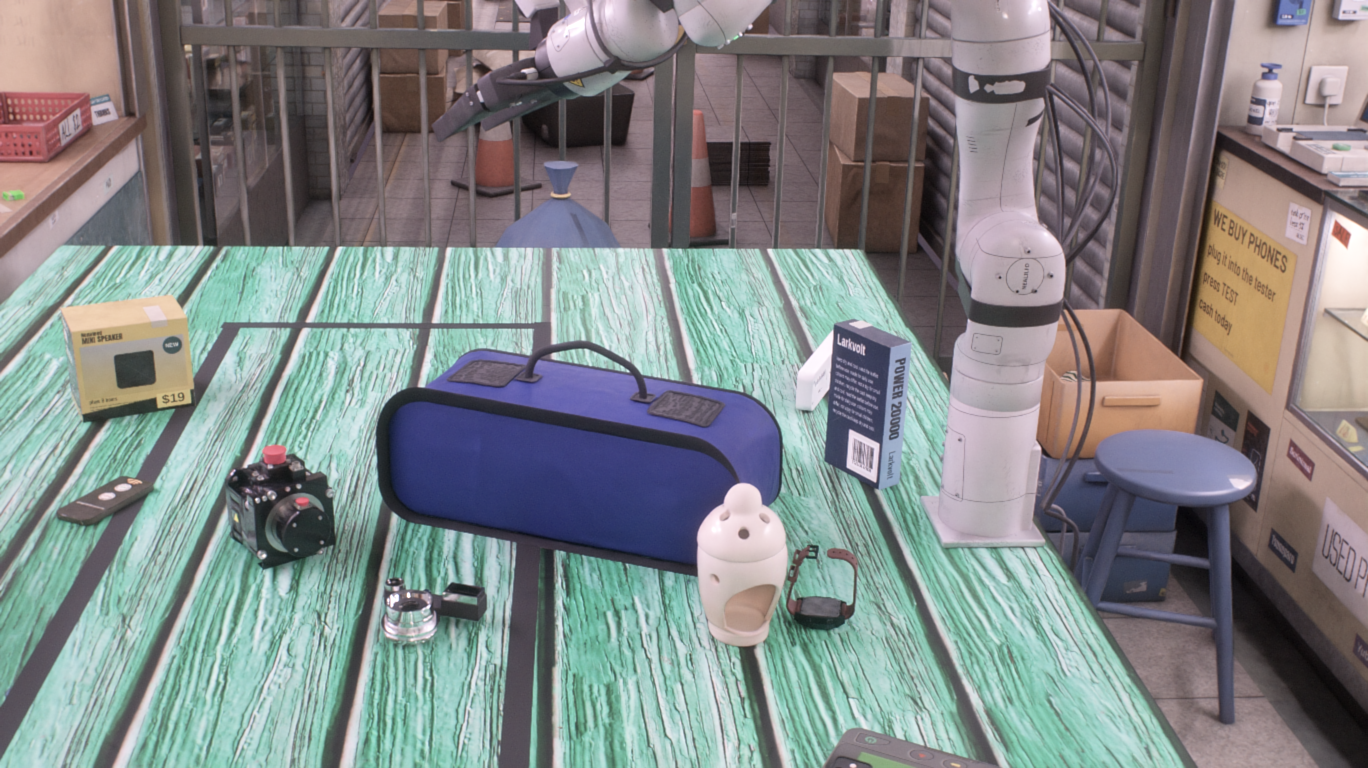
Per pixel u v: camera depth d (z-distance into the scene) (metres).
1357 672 2.814
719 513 1.371
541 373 1.616
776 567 1.366
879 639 1.417
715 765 1.231
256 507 1.476
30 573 1.483
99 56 3.214
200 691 1.306
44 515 1.595
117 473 1.693
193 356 2.026
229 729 1.256
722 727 1.280
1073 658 1.397
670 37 1.367
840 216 5.571
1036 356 1.528
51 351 2.027
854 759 1.225
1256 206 3.216
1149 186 3.526
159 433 1.795
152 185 3.324
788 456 1.788
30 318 2.141
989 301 1.500
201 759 1.218
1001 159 1.502
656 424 1.515
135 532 1.567
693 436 1.471
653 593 1.483
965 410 1.560
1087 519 3.202
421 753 1.234
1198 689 2.982
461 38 3.294
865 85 5.617
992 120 1.460
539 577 1.506
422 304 2.246
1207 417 3.459
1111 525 2.859
